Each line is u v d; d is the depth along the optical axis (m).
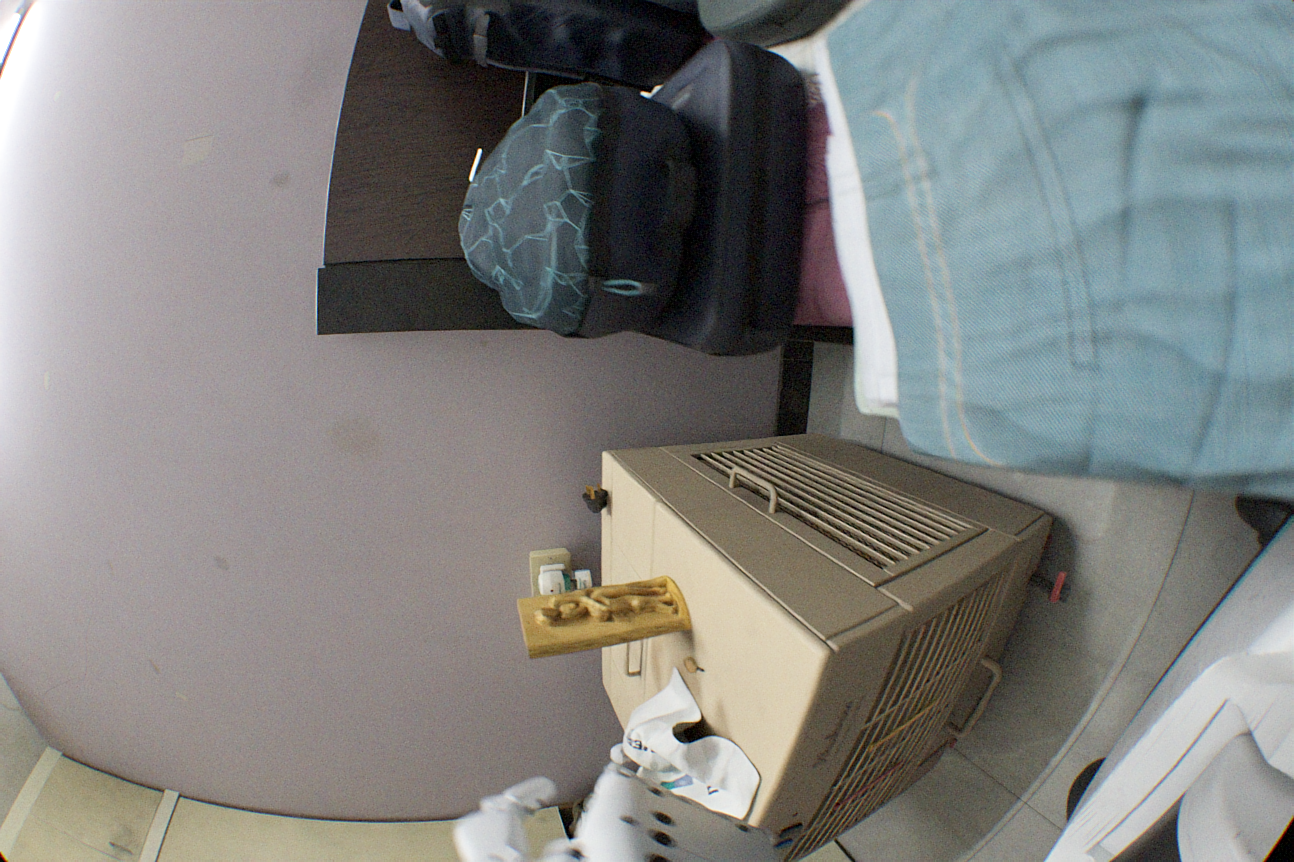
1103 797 0.129
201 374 0.549
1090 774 0.234
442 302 0.624
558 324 0.359
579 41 0.416
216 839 0.468
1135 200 0.065
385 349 0.682
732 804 0.322
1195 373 0.058
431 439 0.739
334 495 0.686
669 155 0.284
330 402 0.659
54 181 0.278
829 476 0.612
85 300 0.394
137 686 0.501
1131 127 0.056
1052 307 0.114
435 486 0.756
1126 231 0.072
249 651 0.643
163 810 0.431
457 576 0.800
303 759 0.714
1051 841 0.266
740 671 0.339
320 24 0.485
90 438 0.439
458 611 0.813
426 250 0.611
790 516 0.473
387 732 0.794
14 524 0.307
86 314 0.401
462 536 0.790
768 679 0.300
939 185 0.150
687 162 0.307
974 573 0.321
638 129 0.271
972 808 0.448
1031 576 0.416
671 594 0.453
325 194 0.586
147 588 0.525
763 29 0.283
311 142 0.551
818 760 0.290
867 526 0.440
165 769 0.520
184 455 0.552
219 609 0.608
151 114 0.377
